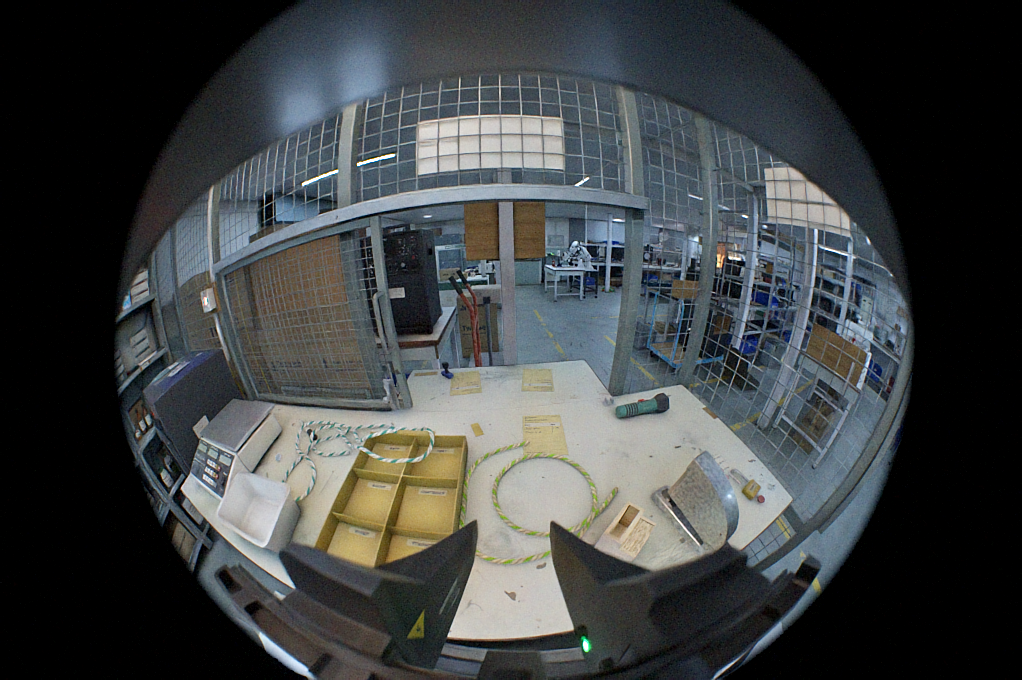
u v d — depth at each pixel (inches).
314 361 38.48
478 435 22.72
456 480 16.20
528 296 246.26
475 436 22.63
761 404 63.66
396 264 50.23
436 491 16.21
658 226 300.31
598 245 303.34
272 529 7.00
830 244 60.33
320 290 46.81
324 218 16.46
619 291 271.31
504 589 9.21
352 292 20.68
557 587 9.17
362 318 21.76
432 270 57.70
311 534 9.89
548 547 12.00
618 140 53.76
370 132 43.90
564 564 2.45
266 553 6.07
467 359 116.76
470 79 30.29
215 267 14.70
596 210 221.29
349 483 14.73
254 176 34.72
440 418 25.12
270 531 6.76
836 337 25.34
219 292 17.33
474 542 3.13
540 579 9.81
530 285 308.87
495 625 6.80
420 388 30.67
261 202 54.13
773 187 11.03
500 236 62.58
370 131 43.35
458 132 16.93
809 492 21.05
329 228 17.23
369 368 23.84
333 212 16.44
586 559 2.09
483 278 167.77
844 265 64.76
